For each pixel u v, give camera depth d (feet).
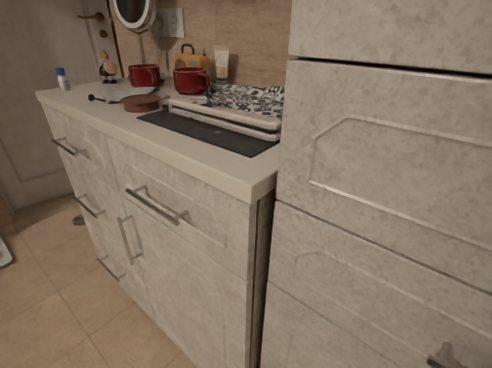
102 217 2.762
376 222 0.939
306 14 0.819
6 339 3.171
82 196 2.783
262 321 1.811
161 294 2.479
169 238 1.844
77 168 2.659
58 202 5.623
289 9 2.062
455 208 0.761
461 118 0.673
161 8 2.955
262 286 1.583
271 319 1.646
